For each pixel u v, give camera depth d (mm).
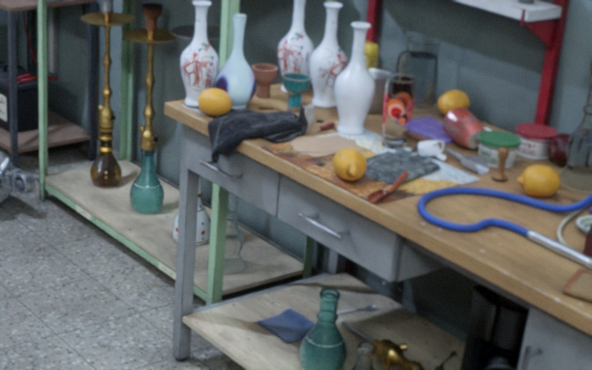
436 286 3359
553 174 2495
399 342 3241
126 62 4548
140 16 4461
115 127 4831
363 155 2579
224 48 3288
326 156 2738
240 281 3722
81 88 5016
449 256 2299
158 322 3678
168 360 3462
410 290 3462
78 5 4873
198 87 3047
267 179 2822
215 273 3606
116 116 4803
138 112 4640
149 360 3461
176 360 3460
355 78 2812
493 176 2622
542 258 2235
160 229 4093
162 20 4331
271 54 3800
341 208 2599
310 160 2711
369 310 3411
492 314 2838
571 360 2098
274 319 3349
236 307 3427
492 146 2681
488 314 2846
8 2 4595
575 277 2122
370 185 2570
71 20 4957
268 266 3826
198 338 3586
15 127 4741
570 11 2713
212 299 3648
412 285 3450
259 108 3074
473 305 2919
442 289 3338
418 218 2409
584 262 2196
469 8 2999
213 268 3603
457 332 3322
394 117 2747
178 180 4491
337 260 3620
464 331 3295
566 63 2762
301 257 3910
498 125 3007
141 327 3647
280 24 3722
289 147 2791
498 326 2840
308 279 3621
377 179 2599
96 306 3774
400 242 2477
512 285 2164
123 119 4653
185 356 3446
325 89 3072
